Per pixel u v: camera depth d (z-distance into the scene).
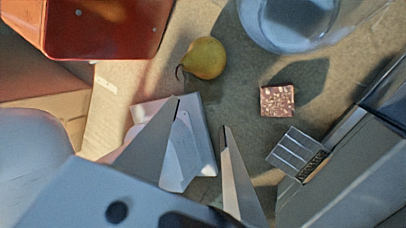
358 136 0.229
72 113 0.489
